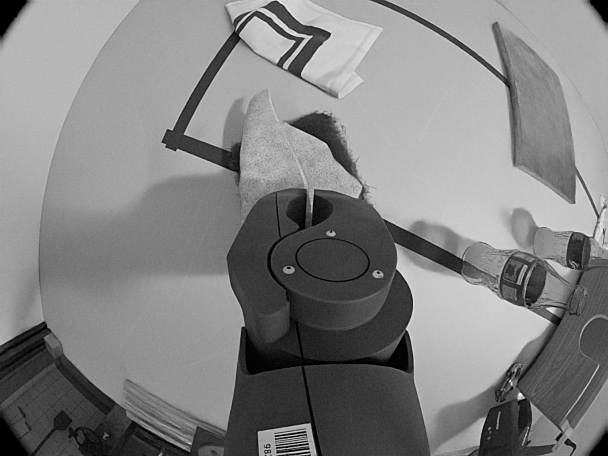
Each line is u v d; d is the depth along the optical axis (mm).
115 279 245
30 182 183
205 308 250
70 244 239
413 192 244
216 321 251
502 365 272
